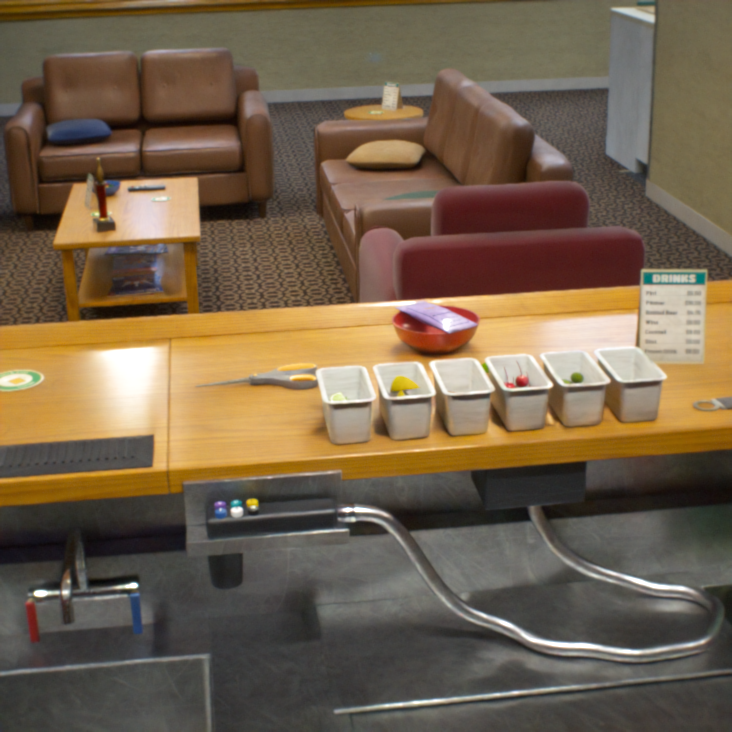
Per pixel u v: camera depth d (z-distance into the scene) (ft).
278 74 35.870
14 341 7.495
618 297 7.925
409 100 35.874
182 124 25.461
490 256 13.258
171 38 35.154
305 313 7.724
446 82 20.838
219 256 21.872
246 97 24.774
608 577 6.575
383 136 22.047
